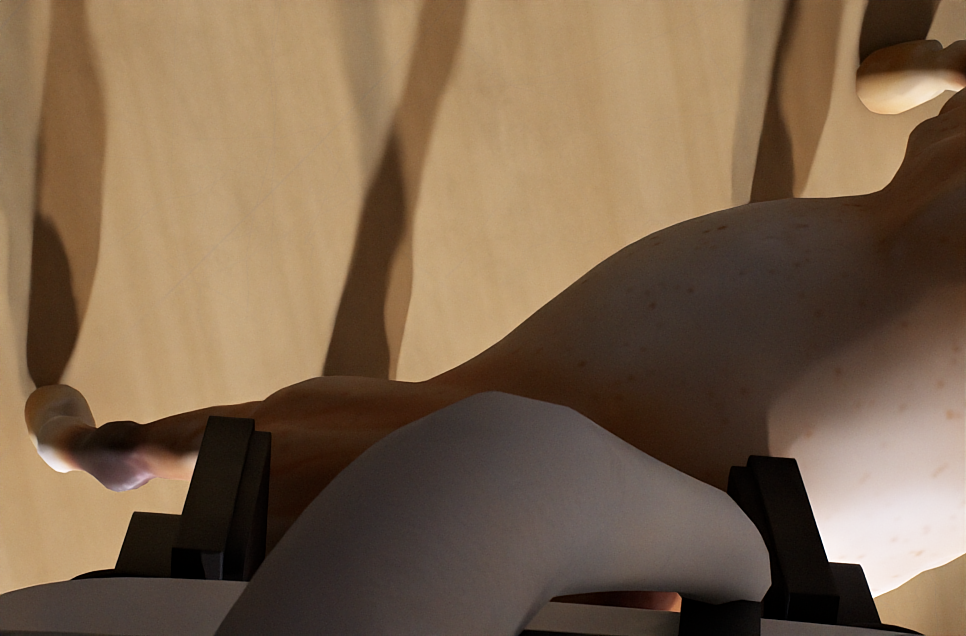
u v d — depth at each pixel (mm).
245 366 405
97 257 396
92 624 208
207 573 252
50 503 401
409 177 406
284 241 403
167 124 395
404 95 403
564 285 415
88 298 397
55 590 213
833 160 423
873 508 300
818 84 420
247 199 400
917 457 298
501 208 410
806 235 307
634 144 414
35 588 214
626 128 413
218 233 400
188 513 260
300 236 403
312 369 407
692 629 211
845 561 306
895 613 440
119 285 398
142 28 392
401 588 84
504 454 94
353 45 400
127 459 348
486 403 100
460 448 93
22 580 402
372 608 83
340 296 406
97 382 399
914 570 311
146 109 394
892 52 415
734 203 420
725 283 303
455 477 90
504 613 89
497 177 409
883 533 303
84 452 358
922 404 296
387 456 92
